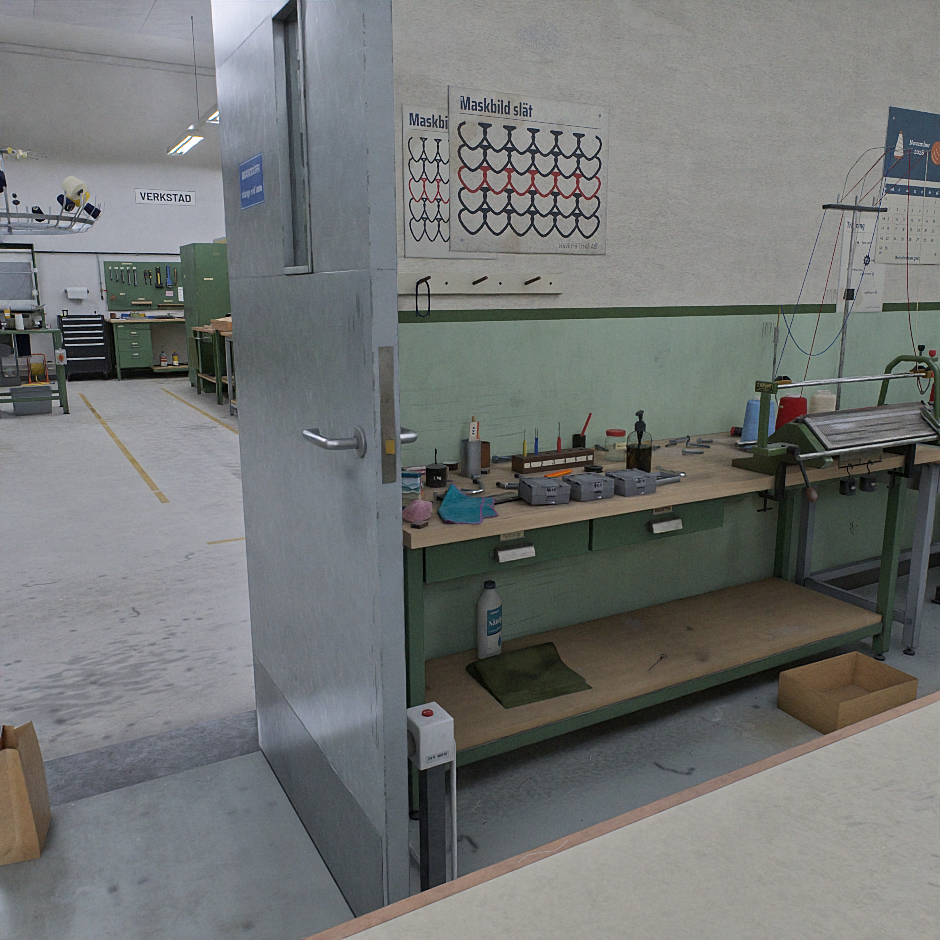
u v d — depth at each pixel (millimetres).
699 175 2727
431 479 2151
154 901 1736
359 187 1254
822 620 2769
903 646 2962
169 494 5273
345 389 1399
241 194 1854
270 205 1669
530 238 2450
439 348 2374
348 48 1235
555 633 2675
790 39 2813
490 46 2283
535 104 2377
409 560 1854
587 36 2426
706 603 2925
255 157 1726
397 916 487
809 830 561
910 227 3295
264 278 1763
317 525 1617
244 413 2046
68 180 8327
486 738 2070
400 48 2160
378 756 1446
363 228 1257
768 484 2267
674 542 2978
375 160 1224
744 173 2821
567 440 2659
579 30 2409
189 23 10428
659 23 2541
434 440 2421
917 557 2818
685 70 2621
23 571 3817
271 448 1857
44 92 11737
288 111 1650
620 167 2567
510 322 2474
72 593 3532
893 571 2778
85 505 5009
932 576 3686
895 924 477
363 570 1415
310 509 1646
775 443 2209
